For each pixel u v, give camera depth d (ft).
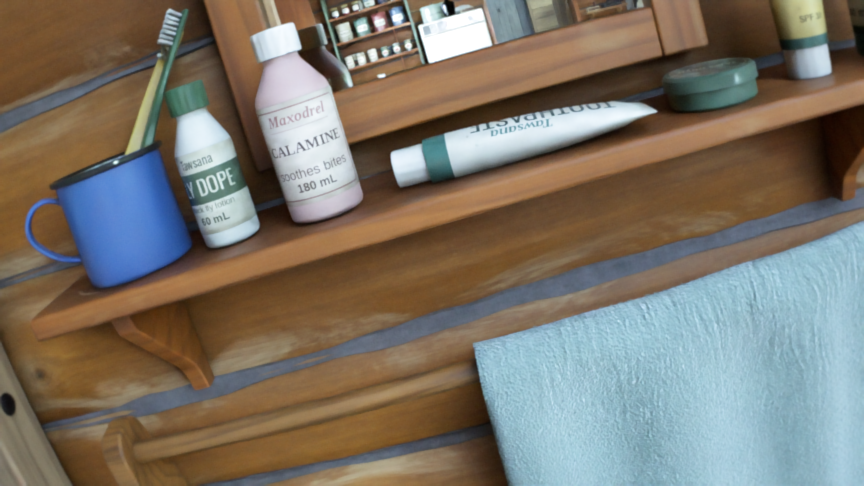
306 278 1.938
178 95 1.466
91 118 1.813
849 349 1.702
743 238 1.950
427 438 2.100
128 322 1.586
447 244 1.918
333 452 2.098
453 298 1.982
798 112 1.378
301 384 2.035
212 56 1.796
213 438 1.746
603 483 1.786
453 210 1.425
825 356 1.648
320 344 2.020
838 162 1.786
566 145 1.473
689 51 1.796
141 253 1.504
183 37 1.775
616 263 1.966
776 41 1.792
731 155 1.857
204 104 1.499
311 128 1.449
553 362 1.648
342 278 1.940
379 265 1.932
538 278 1.977
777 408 1.732
